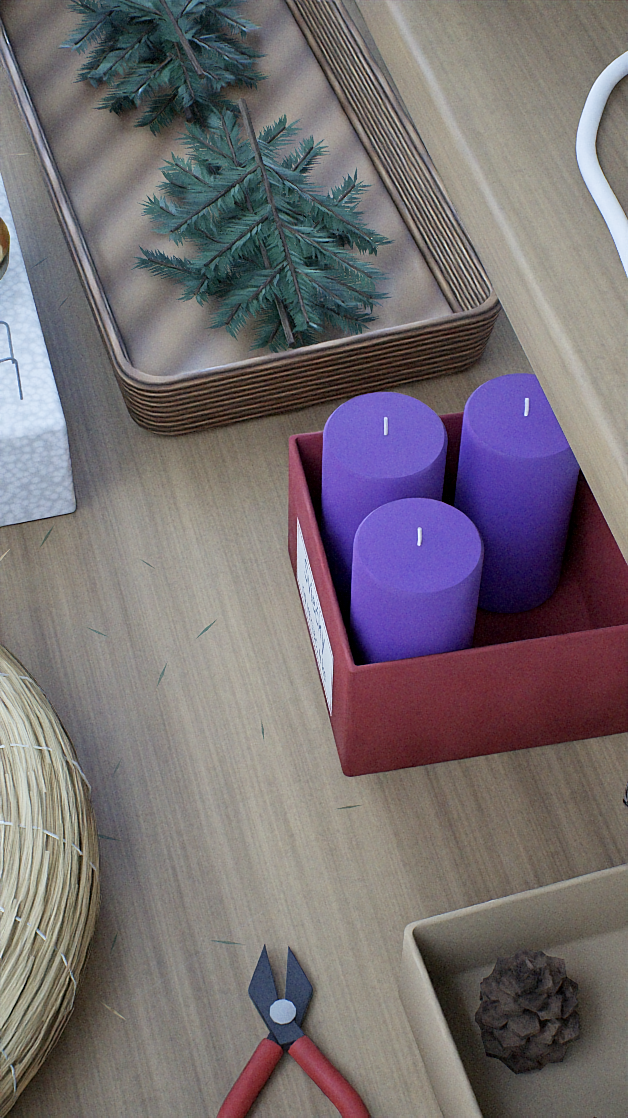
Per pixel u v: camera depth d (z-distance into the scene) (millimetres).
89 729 795
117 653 820
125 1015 714
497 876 754
